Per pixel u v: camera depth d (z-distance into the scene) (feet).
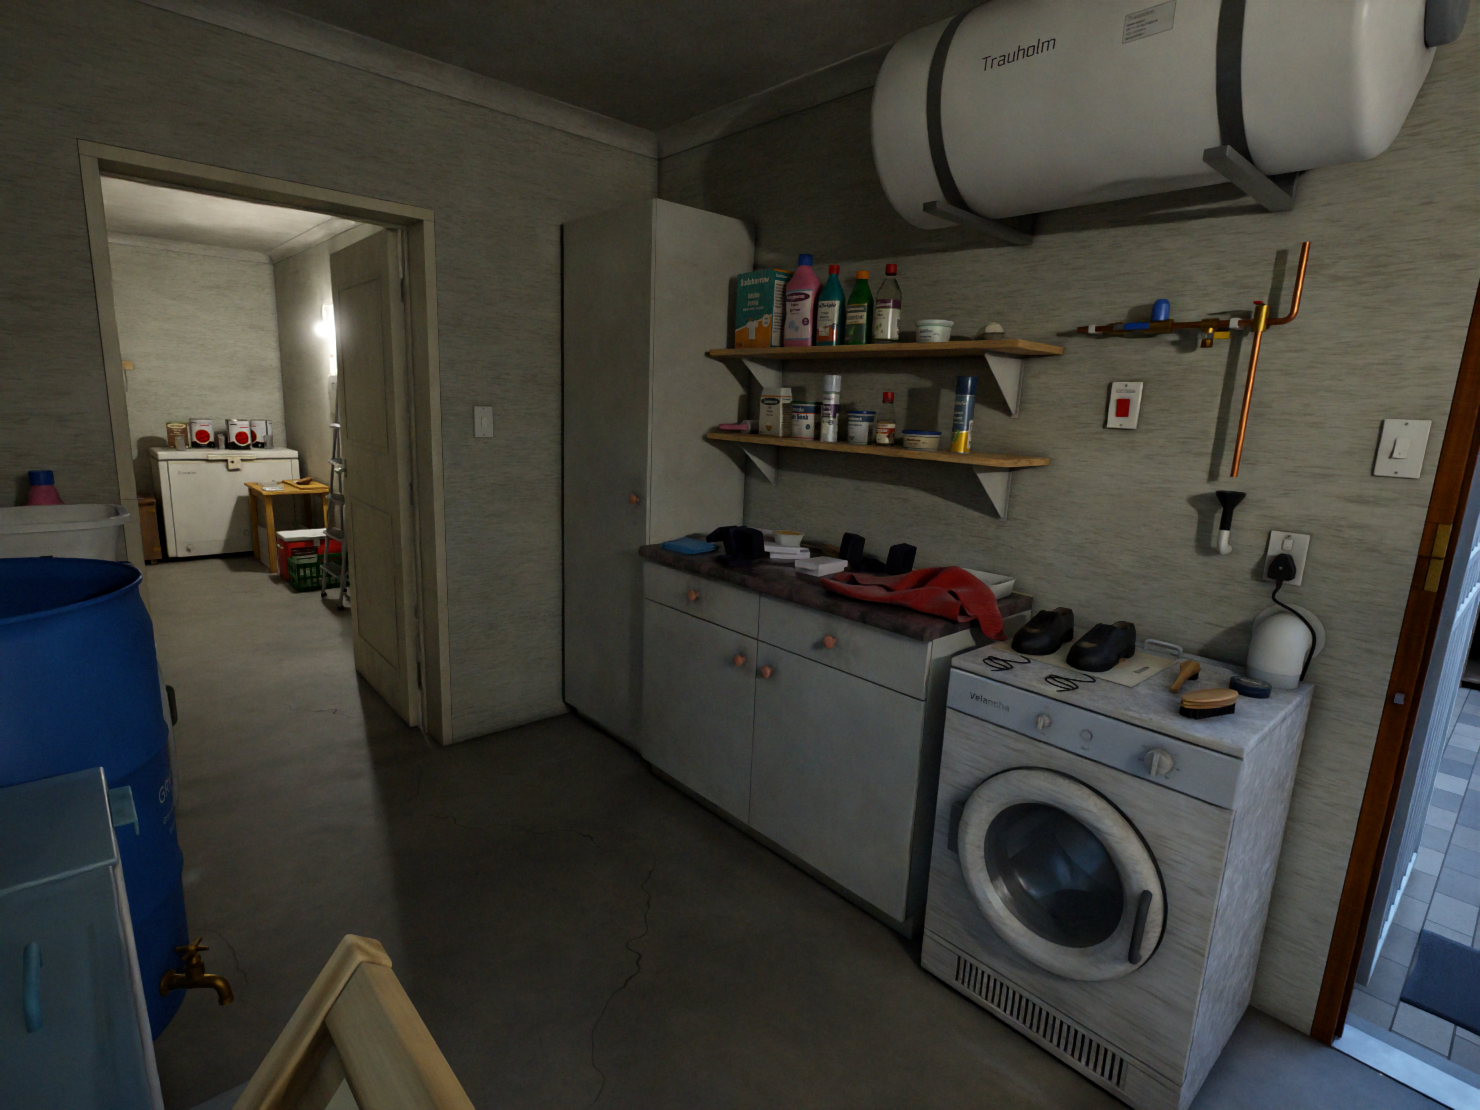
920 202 6.274
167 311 20.161
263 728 10.317
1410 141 4.938
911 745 6.298
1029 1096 5.246
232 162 7.463
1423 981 6.495
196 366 20.784
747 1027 5.723
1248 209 5.624
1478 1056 5.748
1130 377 6.349
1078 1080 5.389
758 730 7.710
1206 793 4.570
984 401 7.352
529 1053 5.415
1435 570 5.077
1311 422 5.474
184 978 4.855
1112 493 6.552
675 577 8.492
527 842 7.960
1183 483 6.134
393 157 8.411
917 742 6.250
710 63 8.112
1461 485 4.987
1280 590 5.718
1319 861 5.710
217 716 10.624
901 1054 5.543
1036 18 5.098
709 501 9.644
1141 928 4.674
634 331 8.825
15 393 6.718
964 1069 5.439
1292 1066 5.586
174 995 4.950
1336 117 4.242
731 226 9.118
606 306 9.199
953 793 5.930
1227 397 5.845
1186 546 6.164
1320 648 5.560
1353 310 5.237
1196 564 6.124
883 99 5.990
